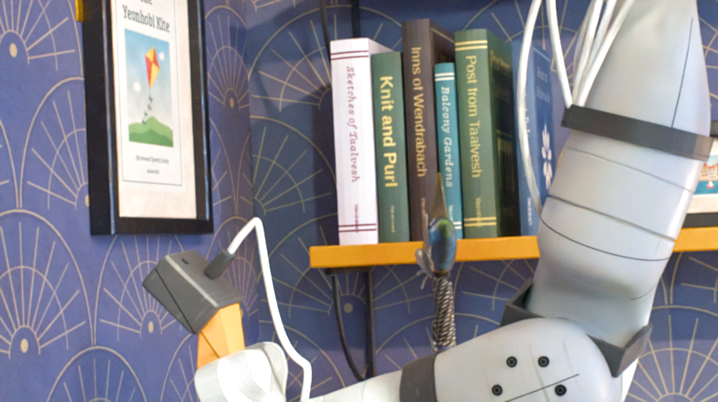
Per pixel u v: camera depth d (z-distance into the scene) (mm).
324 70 1817
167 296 779
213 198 1710
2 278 1237
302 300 1818
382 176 1609
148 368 1509
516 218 1705
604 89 717
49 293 1315
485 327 1751
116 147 1408
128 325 1469
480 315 1753
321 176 1815
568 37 1731
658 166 705
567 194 720
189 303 776
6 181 1253
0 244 1237
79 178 1384
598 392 696
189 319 776
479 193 1580
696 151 711
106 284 1427
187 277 776
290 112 1829
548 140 1640
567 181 722
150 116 1523
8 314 1243
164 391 1545
